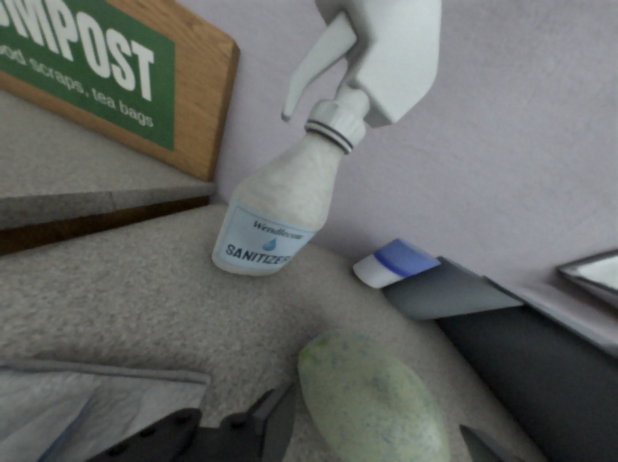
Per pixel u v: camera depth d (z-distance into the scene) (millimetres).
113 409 61
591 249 265
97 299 96
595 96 156
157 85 187
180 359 90
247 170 262
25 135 152
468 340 226
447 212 259
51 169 129
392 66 68
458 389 166
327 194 109
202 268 151
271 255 139
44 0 155
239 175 270
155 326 97
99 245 125
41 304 84
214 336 107
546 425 149
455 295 197
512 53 146
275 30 158
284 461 76
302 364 92
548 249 277
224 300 133
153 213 210
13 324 74
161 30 157
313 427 91
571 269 284
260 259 141
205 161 243
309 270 235
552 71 150
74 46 175
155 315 102
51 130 182
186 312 112
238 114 211
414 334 216
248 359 105
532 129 178
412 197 251
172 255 148
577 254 275
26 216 105
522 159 198
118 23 158
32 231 118
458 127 186
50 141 162
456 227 275
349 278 272
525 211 239
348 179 247
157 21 153
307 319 155
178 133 221
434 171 221
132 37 163
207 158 239
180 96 192
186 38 158
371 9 56
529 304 185
